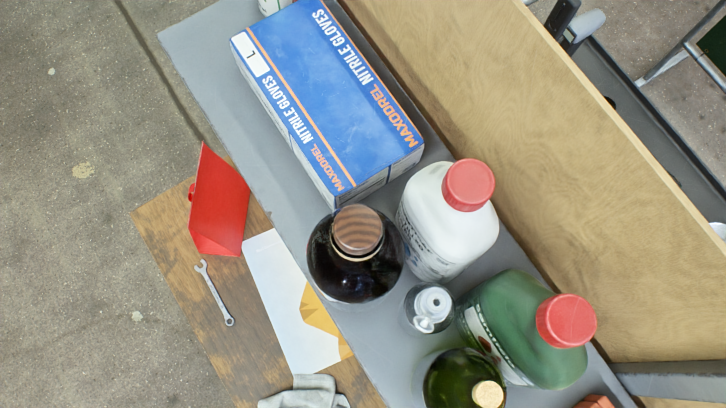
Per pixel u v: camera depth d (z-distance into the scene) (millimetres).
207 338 1062
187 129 2161
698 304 449
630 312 555
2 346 1920
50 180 2096
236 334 1065
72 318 1951
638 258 491
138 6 2318
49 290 1978
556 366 434
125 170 2110
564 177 528
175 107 2187
